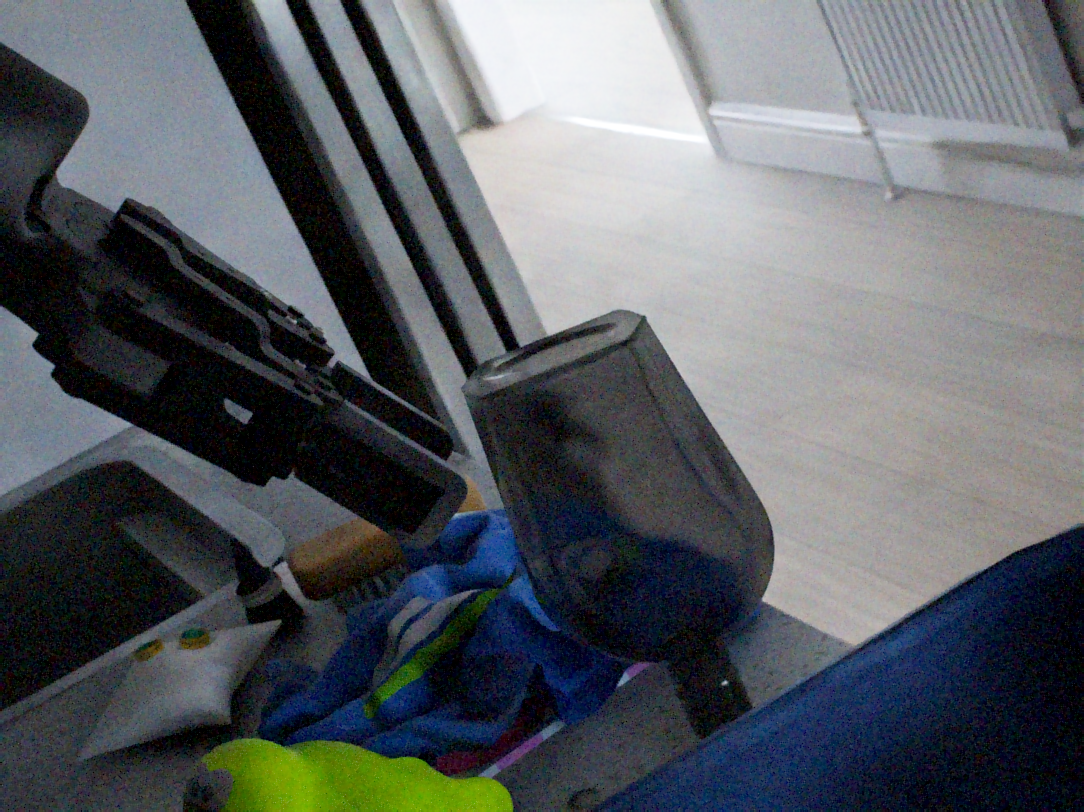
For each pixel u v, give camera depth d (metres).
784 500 3.365
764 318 4.054
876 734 0.550
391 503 0.596
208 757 0.865
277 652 1.153
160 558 1.453
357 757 0.876
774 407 3.685
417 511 0.597
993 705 0.561
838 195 4.495
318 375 0.638
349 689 1.019
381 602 1.083
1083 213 3.909
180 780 1.065
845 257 4.172
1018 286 3.743
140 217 0.609
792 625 0.975
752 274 4.279
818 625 2.992
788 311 4.039
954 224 4.110
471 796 0.888
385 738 0.949
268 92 1.634
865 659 0.546
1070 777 0.571
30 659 1.549
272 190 1.603
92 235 0.591
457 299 1.619
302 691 1.053
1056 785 0.570
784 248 4.340
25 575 1.538
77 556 1.550
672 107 5.549
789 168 4.768
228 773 0.852
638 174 5.148
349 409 0.595
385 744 0.948
